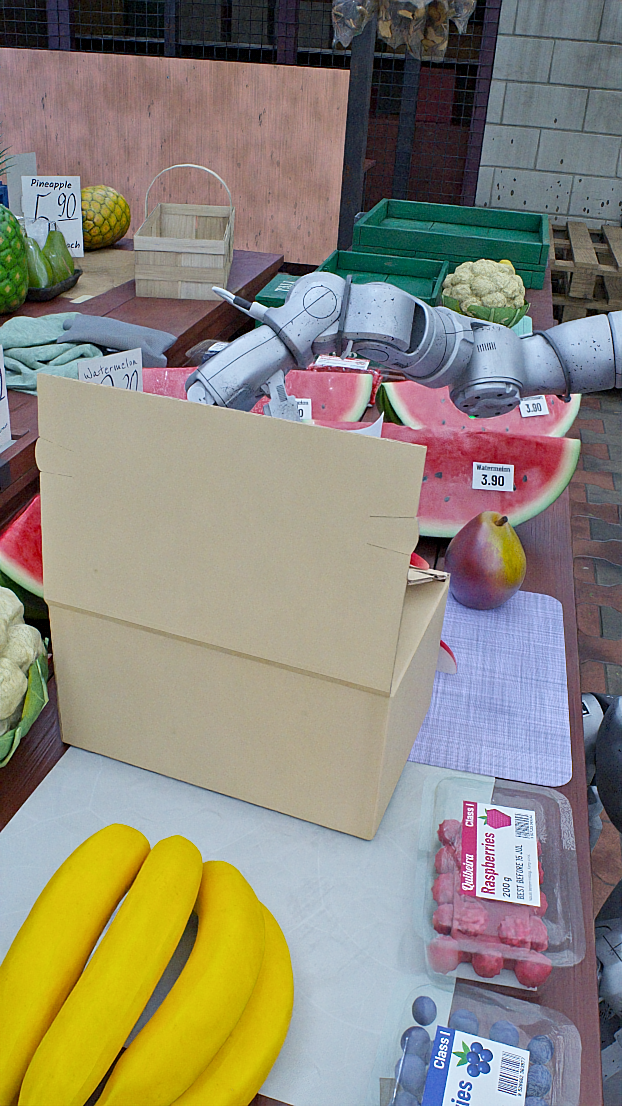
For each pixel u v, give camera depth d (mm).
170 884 462
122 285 1645
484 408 833
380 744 570
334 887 577
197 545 555
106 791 638
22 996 419
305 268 5611
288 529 530
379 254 2265
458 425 1121
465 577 843
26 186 1605
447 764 681
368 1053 482
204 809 629
